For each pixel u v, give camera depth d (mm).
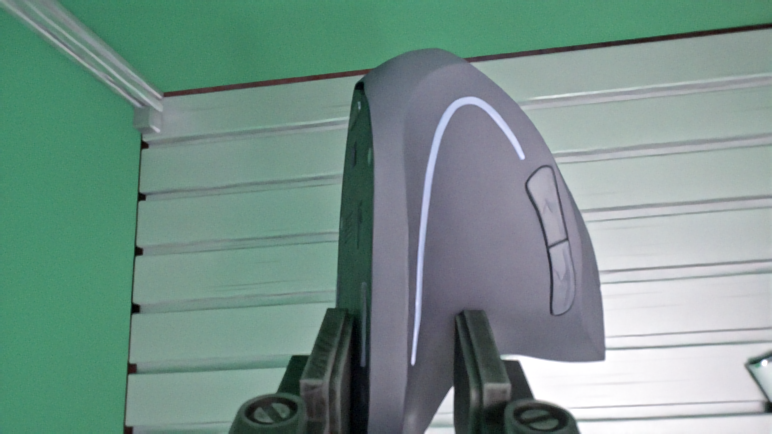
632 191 460
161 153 528
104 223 468
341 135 507
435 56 151
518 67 500
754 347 421
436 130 141
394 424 118
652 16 460
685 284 438
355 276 145
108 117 486
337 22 446
